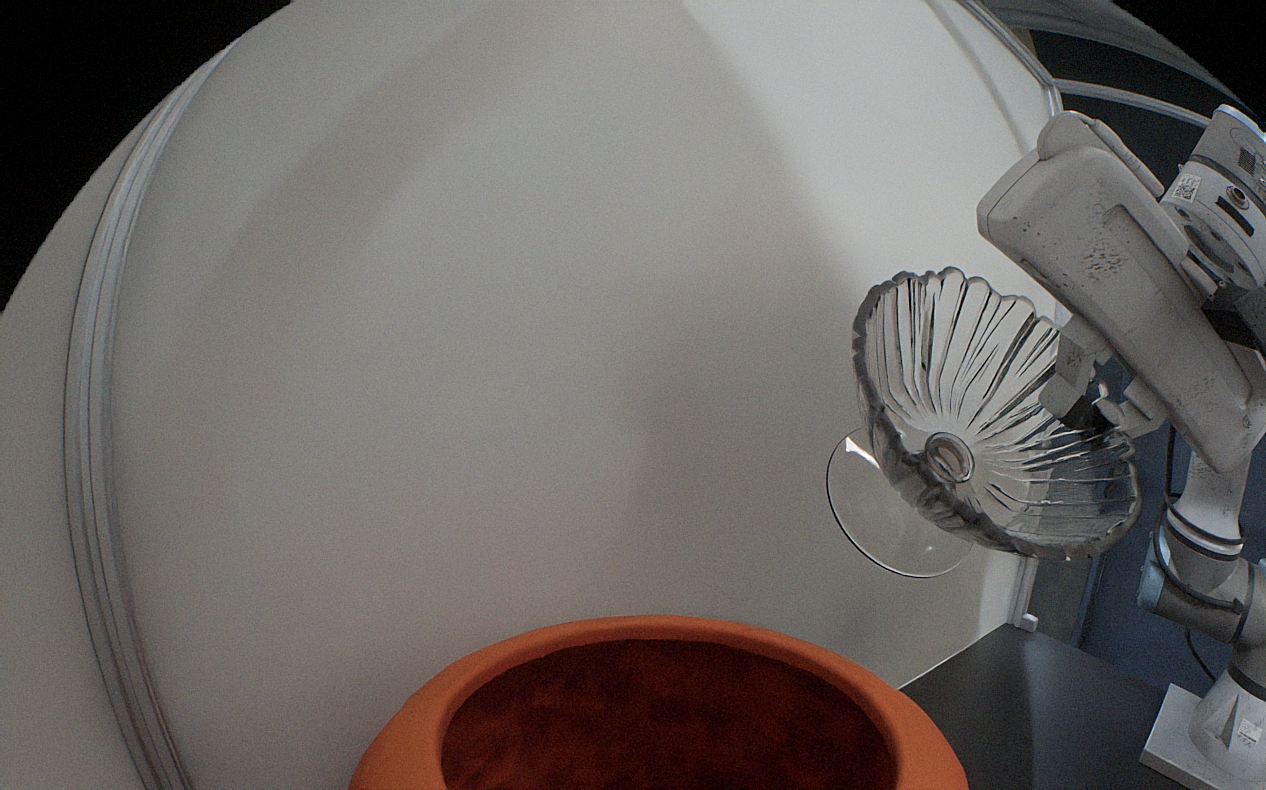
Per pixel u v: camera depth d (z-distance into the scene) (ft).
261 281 0.474
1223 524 1.306
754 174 0.851
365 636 0.779
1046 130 0.423
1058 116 0.398
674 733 1.021
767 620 1.368
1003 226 0.527
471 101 0.505
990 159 1.264
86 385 0.326
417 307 0.636
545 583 0.955
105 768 0.400
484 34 0.430
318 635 0.728
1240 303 0.416
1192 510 1.378
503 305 0.713
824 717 0.880
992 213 0.538
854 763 0.892
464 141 0.541
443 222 0.595
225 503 0.570
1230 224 0.387
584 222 0.722
